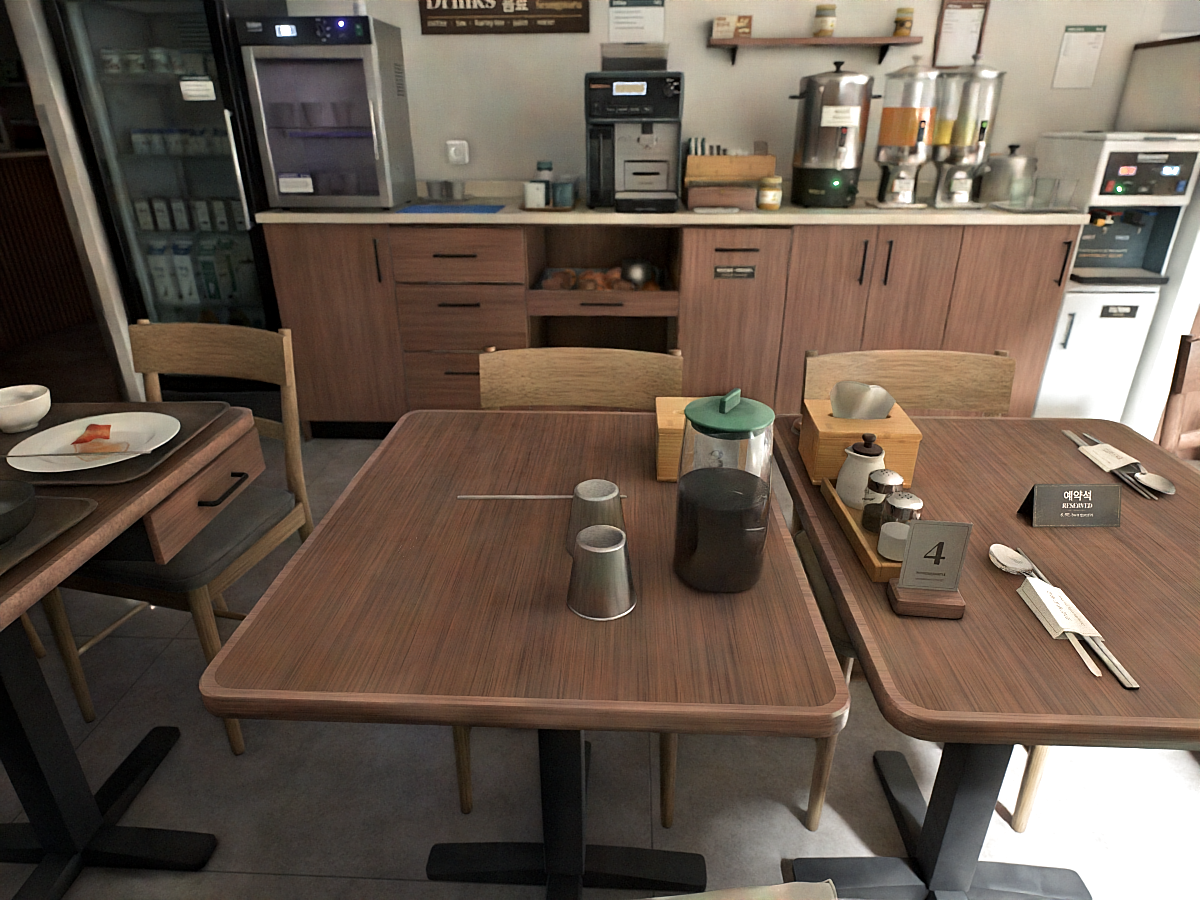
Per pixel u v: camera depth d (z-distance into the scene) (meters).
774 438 1.157
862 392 0.985
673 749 1.254
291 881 1.241
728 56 2.797
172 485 1.051
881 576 0.794
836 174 2.516
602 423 1.216
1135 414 2.687
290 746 1.508
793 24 2.742
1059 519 0.902
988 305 2.555
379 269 2.570
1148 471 1.043
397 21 2.800
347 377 2.783
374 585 0.796
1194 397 2.632
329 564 0.834
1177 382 1.472
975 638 0.711
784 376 2.699
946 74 2.445
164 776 1.441
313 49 2.343
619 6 2.743
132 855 1.240
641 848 1.249
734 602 0.766
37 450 1.080
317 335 2.718
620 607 0.742
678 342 2.664
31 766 1.151
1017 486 1.003
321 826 1.337
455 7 2.761
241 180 2.479
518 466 1.067
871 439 0.906
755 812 1.361
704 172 2.696
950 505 0.955
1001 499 0.969
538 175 2.789
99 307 2.685
